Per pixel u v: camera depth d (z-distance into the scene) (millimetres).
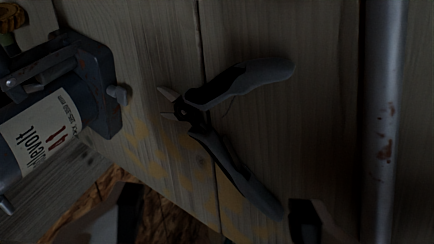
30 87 262
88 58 277
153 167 319
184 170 282
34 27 389
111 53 285
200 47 212
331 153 172
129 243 115
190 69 224
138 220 121
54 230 629
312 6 149
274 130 193
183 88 238
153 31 236
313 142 177
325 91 161
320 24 149
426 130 136
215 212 274
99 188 735
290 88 174
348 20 140
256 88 190
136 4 237
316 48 155
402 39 118
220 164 219
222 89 189
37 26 382
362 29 138
